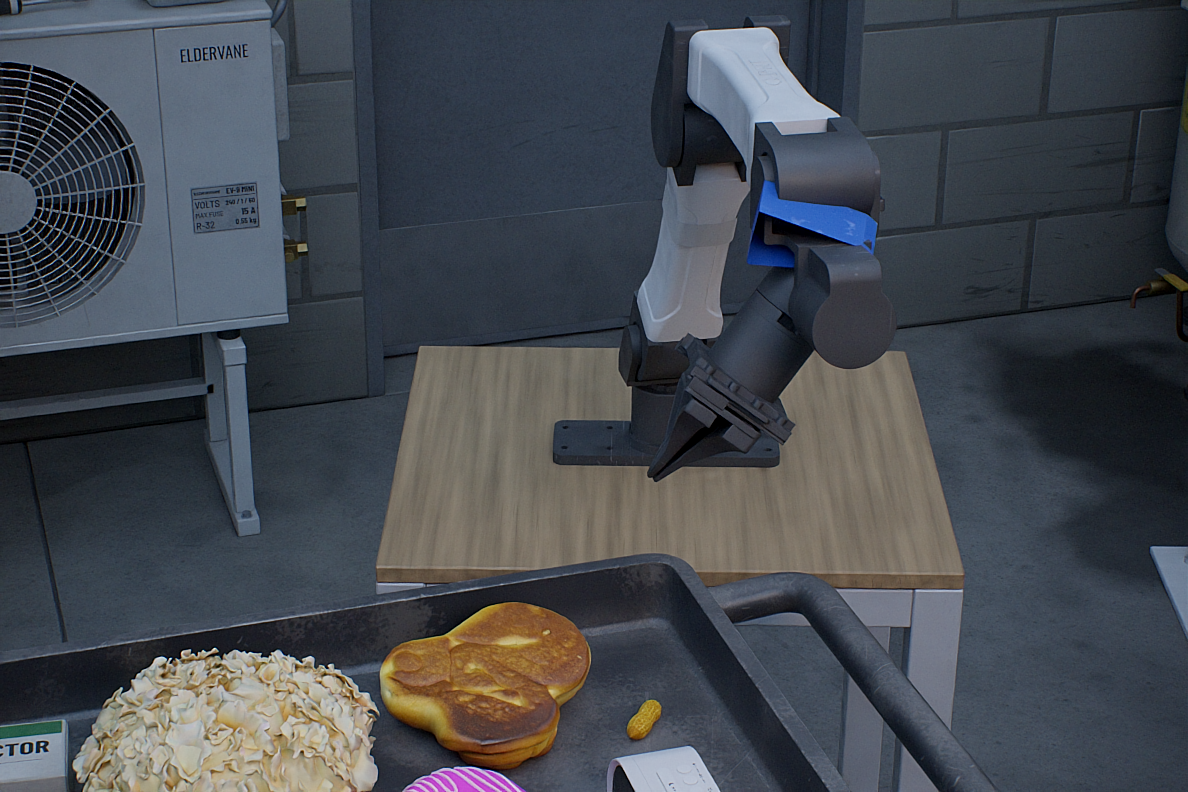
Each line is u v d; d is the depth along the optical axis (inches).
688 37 65.39
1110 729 121.63
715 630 65.34
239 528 139.71
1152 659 127.98
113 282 132.17
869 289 56.44
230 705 57.81
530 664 63.79
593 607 68.77
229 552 138.28
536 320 165.95
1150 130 168.61
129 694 59.35
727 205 69.74
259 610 132.16
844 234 57.79
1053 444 152.18
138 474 147.42
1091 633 130.45
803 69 163.88
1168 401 158.30
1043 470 148.76
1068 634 130.34
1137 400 158.41
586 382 83.92
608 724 64.63
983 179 166.01
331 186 150.58
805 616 67.49
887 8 157.52
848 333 56.76
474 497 75.75
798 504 75.46
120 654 64.43
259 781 56.79
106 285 132.12
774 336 59.23
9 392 149.79
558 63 157.80
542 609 65.75
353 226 152.26
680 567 68.35
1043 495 145.62
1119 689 125.17
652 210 164.99
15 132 135.48
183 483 146.34
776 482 76.86
